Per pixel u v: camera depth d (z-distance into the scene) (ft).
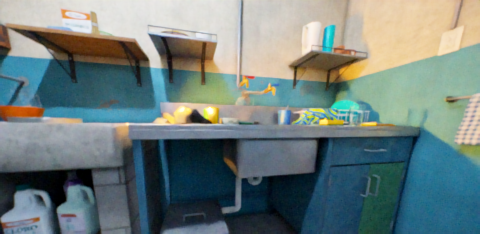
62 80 3.223
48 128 1.678
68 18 2.858
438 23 2.747
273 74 4.210
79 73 3.266
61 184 3.104
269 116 4.318
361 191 2.980
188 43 3.008
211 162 4.254
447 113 2.676
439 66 2.749
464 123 2.377
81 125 1.753
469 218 2.487
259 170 2.548
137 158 1.980
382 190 3.107
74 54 3.193
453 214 2.642
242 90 4.098
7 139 1.616
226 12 3.687
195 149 4.093
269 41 4.031
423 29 2.928
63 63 3.179
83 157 1.799
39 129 1.662
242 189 4.615
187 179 4.187
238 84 3.902
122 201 2.136
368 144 2.811
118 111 3.547
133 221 2.326
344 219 3.010
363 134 2.676
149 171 3.187
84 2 3.086
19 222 2.080
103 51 3.053
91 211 2.394
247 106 4.127
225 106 3.997
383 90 3.572
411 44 3.094
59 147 1.730
